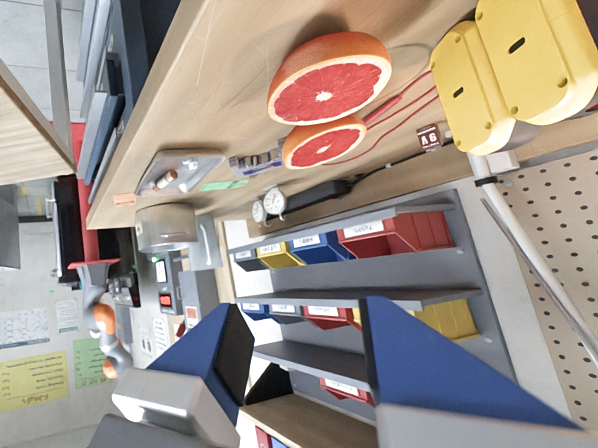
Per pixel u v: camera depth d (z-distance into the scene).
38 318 3.808
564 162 0.494
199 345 0.092
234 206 0.999
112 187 0.667
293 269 1.073
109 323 1.907
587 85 0.205
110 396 3.855
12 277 3.823
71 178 2.437
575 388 0.499
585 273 0.482
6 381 3.574
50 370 3.724
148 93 0.383
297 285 1.060
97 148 0.815
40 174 0.505
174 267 1.941
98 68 0.859
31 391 3.623
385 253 0.745
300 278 1.046
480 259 0.615
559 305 0.427
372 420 0.837
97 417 3.765
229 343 0.091
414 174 0.687
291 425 0.901
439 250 0.668
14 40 1.272
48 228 4.065
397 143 0.604
